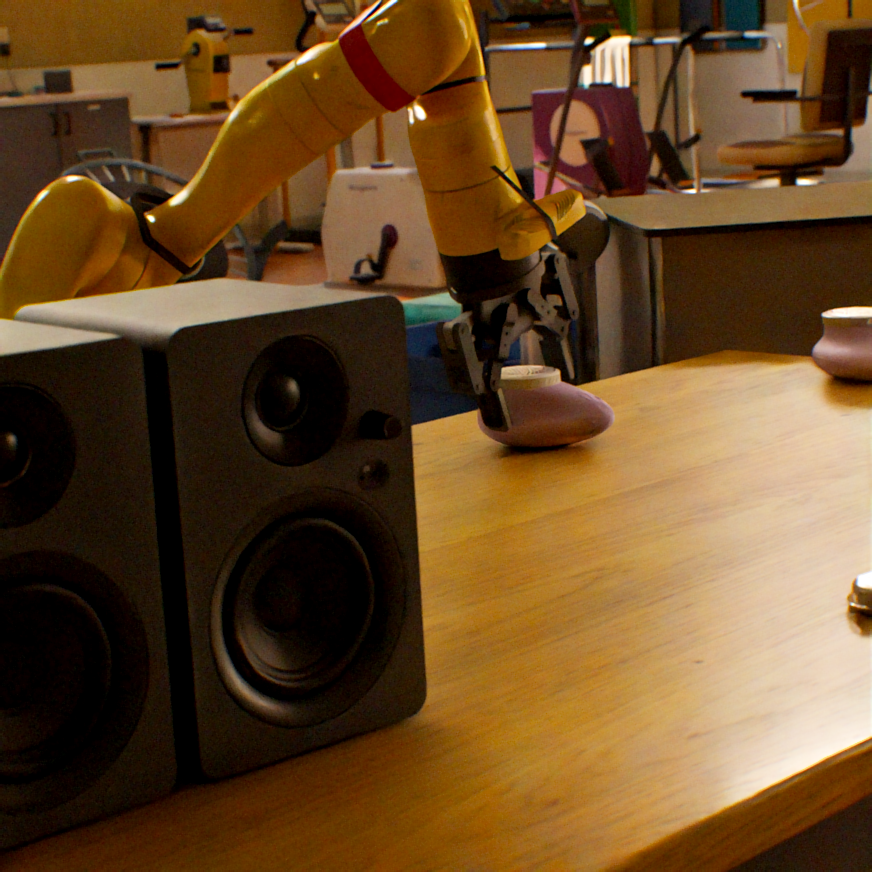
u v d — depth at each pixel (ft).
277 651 3.189
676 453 5.237
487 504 4.791
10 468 2.820
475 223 5.059
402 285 27.010
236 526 3.045
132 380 2.899
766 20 42.463
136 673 2.966
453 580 4.144
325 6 27.269
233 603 3.078
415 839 2.823
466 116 4.973
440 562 4.291
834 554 4.179
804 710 3.256
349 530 3.223
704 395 6.019
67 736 2.930
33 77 33.344
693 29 43.431
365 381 3.170
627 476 5.003
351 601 3.245
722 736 3.159
